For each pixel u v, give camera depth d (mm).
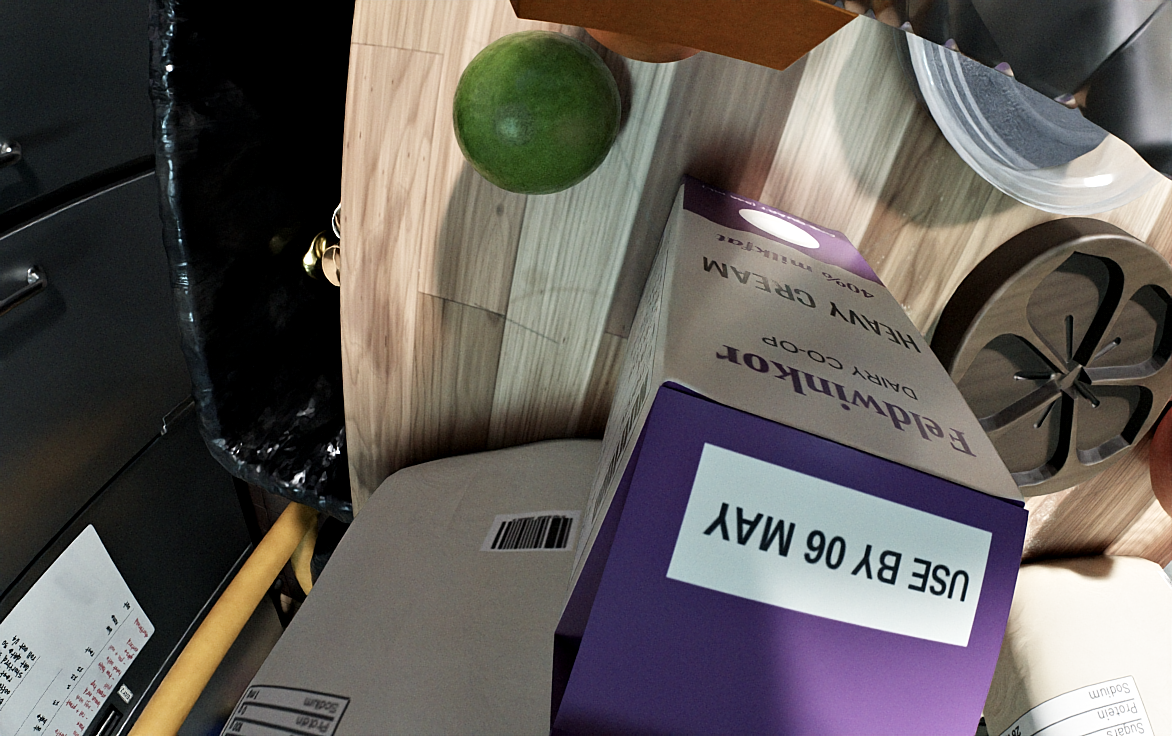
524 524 221
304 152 463
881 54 159
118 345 922
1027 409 196
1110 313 165
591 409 267
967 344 187
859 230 196
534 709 147
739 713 66
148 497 1143
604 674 66
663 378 76
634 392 105
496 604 184
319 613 206
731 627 69
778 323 102
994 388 201
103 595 1000
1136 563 240
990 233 183
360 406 295
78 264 760
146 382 1033
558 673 89
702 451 73
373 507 265
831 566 71
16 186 572
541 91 136
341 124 491
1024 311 174
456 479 261
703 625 68
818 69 167
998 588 71
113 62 670
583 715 65
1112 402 190
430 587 200
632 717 65
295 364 579
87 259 778
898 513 73
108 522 1005
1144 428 184
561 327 245
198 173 348
